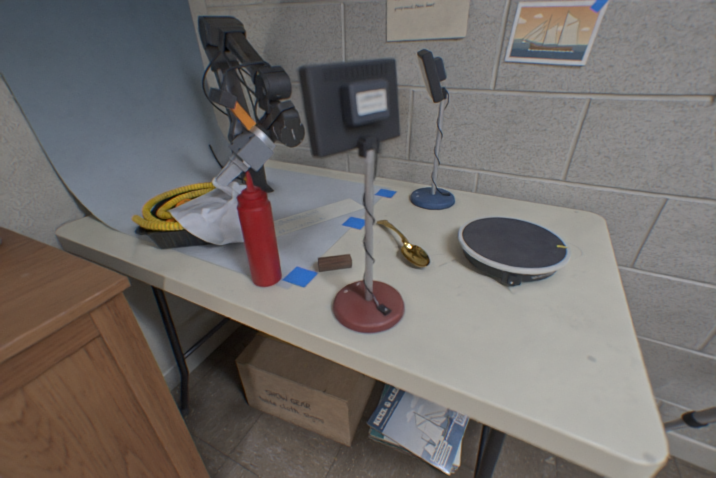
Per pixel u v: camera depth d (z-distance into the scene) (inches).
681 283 33.37
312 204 35.79
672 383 38.45
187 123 42.46
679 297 34.02
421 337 20.11
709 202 29.65
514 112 32.79
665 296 34.52
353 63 15.50
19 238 27.17
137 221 27.55
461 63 32.88
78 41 31.36
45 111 30.29
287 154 47.79
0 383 18.46
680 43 26.05
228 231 27.87
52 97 30.51
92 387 23.02
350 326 20.55
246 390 46.28
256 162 28.66
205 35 31.65
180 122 41.63
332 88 15.07
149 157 38.47
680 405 39.39
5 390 18.72
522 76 31.17
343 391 39.45
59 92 30.86
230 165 29.00
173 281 25.56
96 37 32.46
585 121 30.64
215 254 28.07
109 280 22.22
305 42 38.94
